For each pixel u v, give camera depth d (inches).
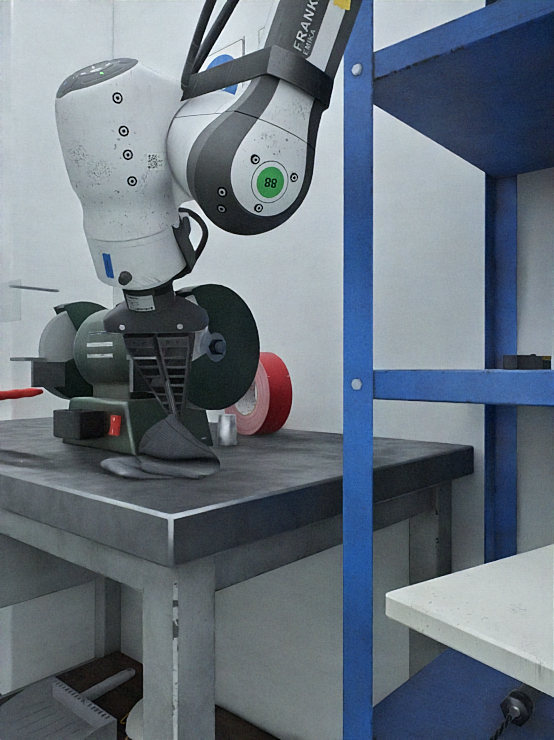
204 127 18.12
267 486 24.10
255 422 41.02
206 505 20.77
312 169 19.17
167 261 21.51
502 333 35.73
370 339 23.52
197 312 23.72
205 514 20.41
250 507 22.07
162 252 21.21
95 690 48.71
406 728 24.24
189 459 27.44
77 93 18.09
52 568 35.64
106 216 20.17
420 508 34.66
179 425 26.57
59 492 23.97
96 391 36.55
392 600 11.24
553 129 28.40
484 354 35.16
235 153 17.34
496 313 35.97
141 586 22.63
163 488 23.68
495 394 20.36
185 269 22.68
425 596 11.21
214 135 17.36
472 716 25.08
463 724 24.51
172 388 25.89
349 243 24.18
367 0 23.62
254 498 22.27
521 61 22.11
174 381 25.82
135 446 32.54
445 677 28.23
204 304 31.63
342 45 17.91
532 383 19.55
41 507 24.95
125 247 20.60
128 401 33.25
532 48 21.21
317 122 18.44
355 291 23.99
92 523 22.36
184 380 25.42
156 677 21.37
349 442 24.17
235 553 23.41
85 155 18.89
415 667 36.39
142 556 20.29
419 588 11.62
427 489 35.30
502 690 27.10
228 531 21.23
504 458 35.65
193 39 16.89
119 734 46.24
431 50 21.95
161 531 19.60
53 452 33.66
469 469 36.44
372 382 23.50
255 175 17.61
